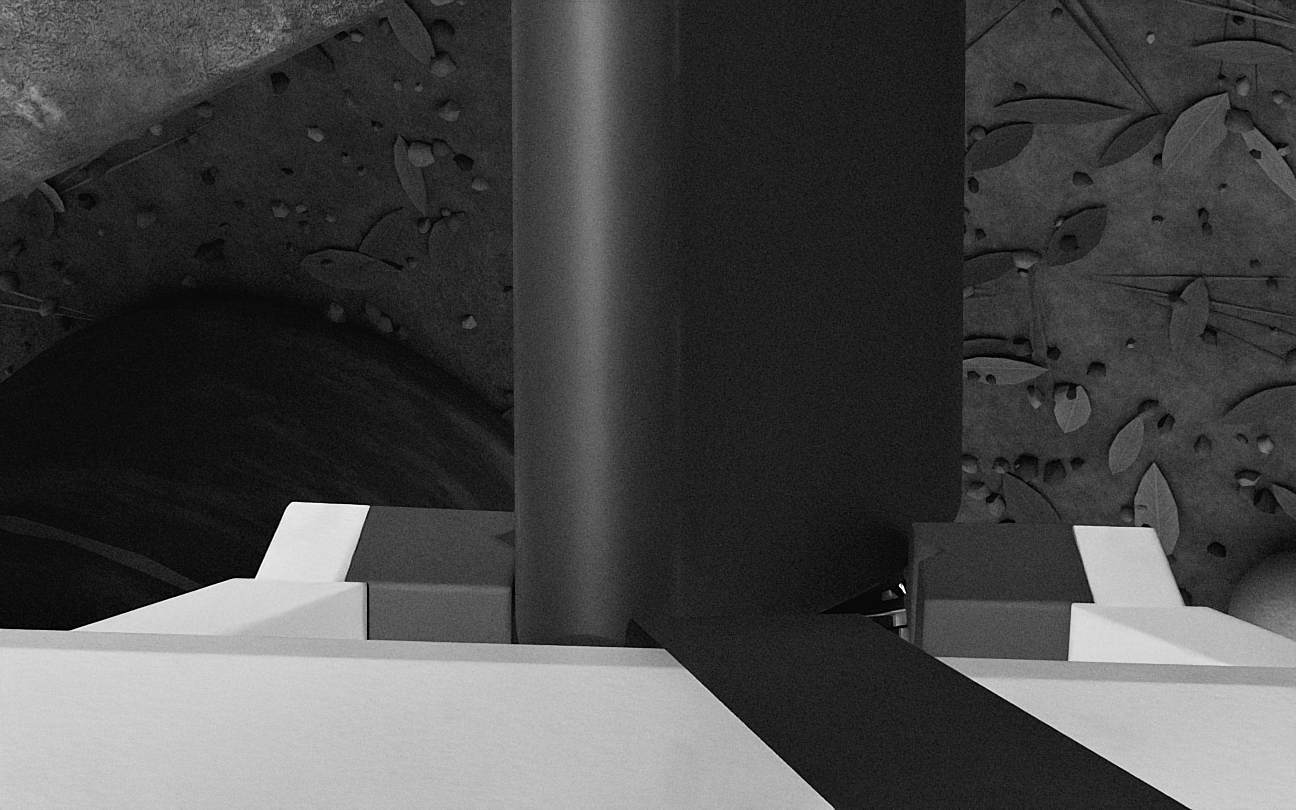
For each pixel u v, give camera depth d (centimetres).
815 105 18.0
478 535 19.2
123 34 57.0
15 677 14.3
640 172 16.5
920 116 19.9
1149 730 13.9
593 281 16.5
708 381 17.0
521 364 16.8
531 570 16.9
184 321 161.8
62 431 152.2
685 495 16.9
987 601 18.2
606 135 16.4
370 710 14.0
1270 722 14.0
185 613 17.5
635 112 16.4
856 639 14.3
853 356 18.7
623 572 16.7
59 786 13.2
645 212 16.5
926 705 12.2
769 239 17.5
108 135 59.2
